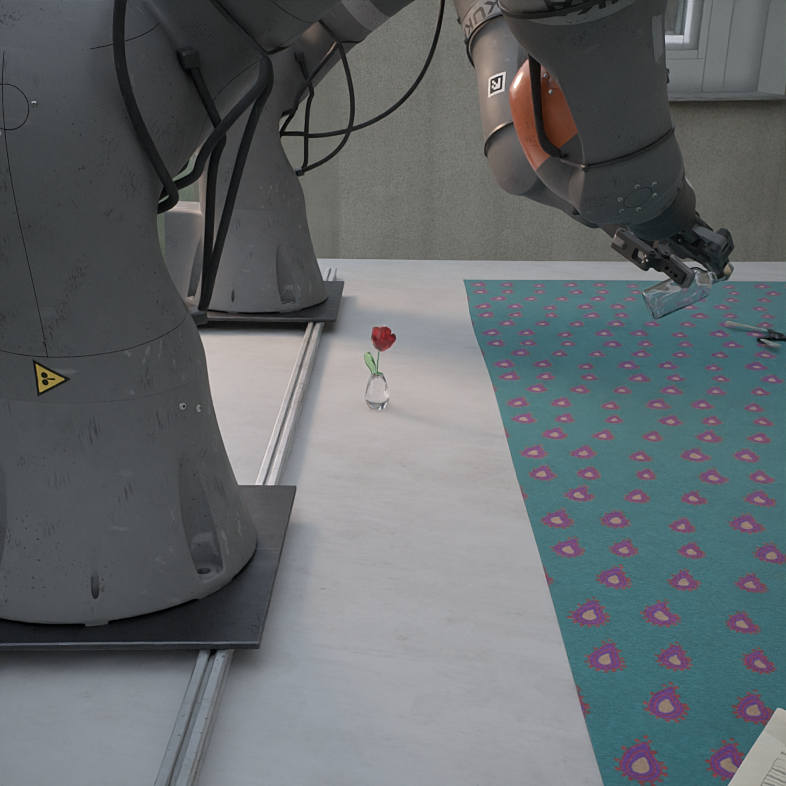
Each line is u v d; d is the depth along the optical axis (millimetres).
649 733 714
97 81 696
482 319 1780
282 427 1221
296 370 1425
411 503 1064
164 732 712
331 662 790
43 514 785
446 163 2936
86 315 746
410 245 3004
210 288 858
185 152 805
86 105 693
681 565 941
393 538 988
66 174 698
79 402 772
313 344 1551
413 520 1026
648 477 1131
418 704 743
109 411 779
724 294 1974
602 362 1543
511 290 1995
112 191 717
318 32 1619
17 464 787
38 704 743
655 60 884
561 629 834
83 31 697
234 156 1644
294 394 1338
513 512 1047
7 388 779
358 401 1368
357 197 2964
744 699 754
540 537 988
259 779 668
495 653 805
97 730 715
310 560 944
